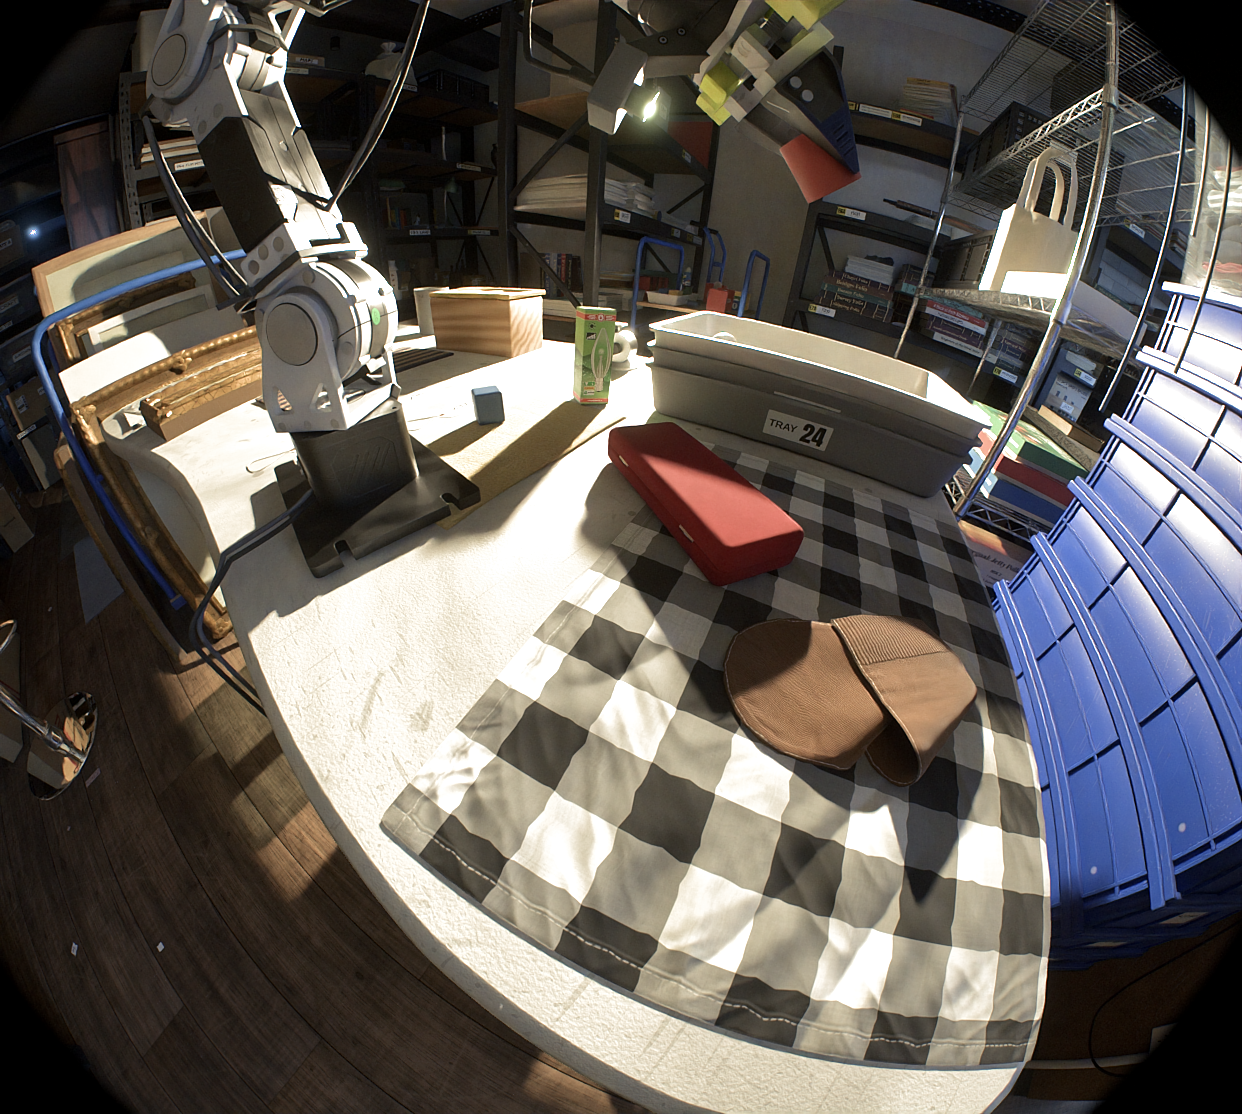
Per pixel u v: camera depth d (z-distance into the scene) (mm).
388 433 243
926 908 95
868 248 2080
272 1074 211
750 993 83
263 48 78
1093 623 315
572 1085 331
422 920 95
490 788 134
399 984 428
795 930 98
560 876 113
